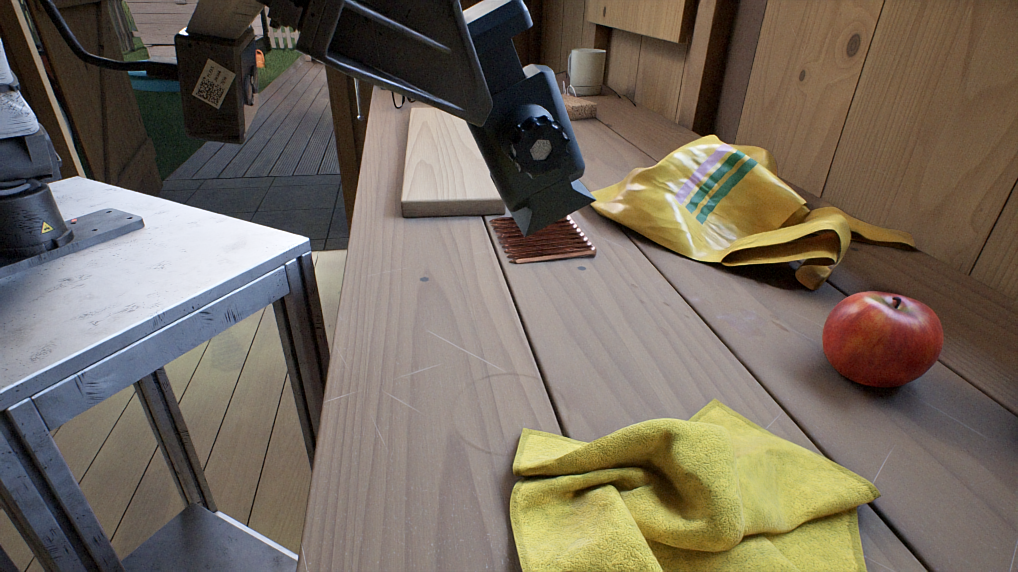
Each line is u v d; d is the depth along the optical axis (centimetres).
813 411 35.5
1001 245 53.9
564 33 188.5
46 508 44.0
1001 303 48.2
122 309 48.8
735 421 34.1
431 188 64.5
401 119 104.4
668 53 117.0
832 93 73.4
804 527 27.6
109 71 253.5
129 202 71.1
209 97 22.4
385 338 41.6
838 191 73.8
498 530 27.4
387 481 29.9
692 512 26.1
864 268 53.6
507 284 50.3
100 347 44.7
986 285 51.1
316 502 28.6
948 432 34.1
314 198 311.9
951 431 34.2
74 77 216.2
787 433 33.7
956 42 56.7
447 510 28.3
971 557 26.6
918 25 60.7
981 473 31.3
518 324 43.6
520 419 34.3
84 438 149.2
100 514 128.6
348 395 35.9
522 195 28.9
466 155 76.7
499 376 37.9
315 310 66.7
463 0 211.5
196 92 22.2
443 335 42.1
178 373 174.0
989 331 44.2
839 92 72.2
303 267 63.3
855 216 71.3
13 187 53.0
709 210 57.8
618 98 127.6
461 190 64.1
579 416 34.6
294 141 414.7
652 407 35.5
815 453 31.2
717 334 43.3
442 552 26.3
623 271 52.0
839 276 52.0
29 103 202.1
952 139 57.8
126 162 261.5
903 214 64.2
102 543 49.1
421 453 31.7
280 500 133.1
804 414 35.2
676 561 25.8
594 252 54.1
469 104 24.7
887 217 66.5
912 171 62.7
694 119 101.3
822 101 75.3
